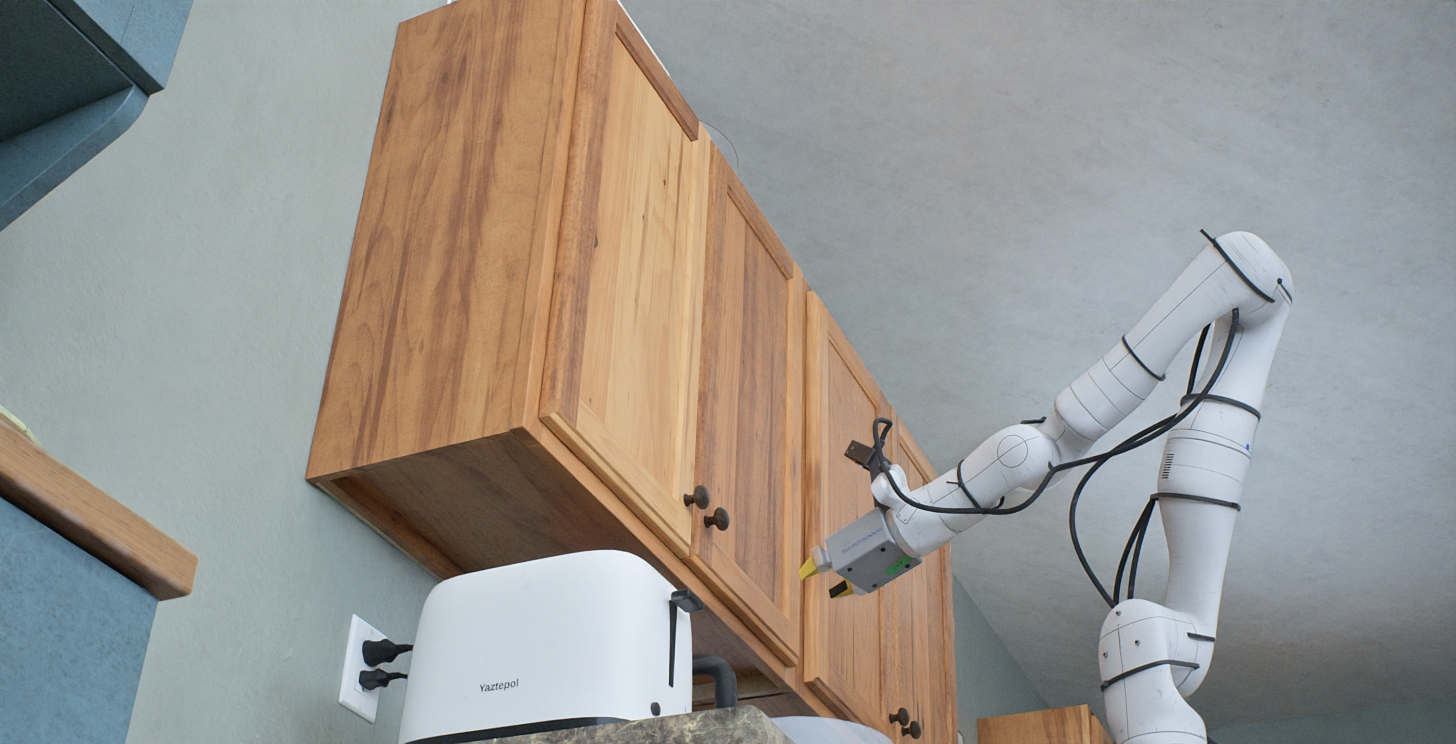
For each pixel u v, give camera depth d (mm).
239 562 1721
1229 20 2588
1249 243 1675
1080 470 3829
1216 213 3000
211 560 1681
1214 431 1659
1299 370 3410
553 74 2012
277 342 1859
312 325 1928
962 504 1841
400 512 1955
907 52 2717
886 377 3558
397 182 2058
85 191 1617
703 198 2280
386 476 1882
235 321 1797
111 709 927
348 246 2031
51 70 1237
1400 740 4806
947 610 2996
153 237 1699
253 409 1795
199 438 1702
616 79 2104
